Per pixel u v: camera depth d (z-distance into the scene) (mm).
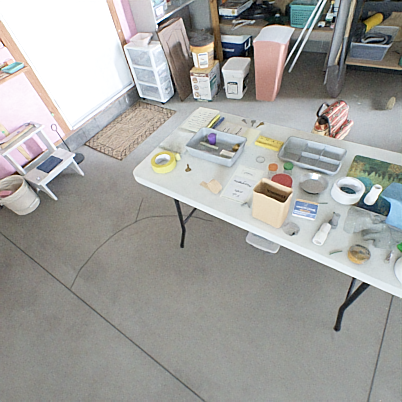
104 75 2627
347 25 2265
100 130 2833
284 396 1200
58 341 1503
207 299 1528
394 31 2700
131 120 2856
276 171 1041
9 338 1555
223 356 1335
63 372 1398
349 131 2247
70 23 2186
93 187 2279
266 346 1335
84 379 1362
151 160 1193
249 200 1012
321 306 1414
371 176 994
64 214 2127
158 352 1391
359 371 1217
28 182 2312
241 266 1624
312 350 1295
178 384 1288
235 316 1447
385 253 806
